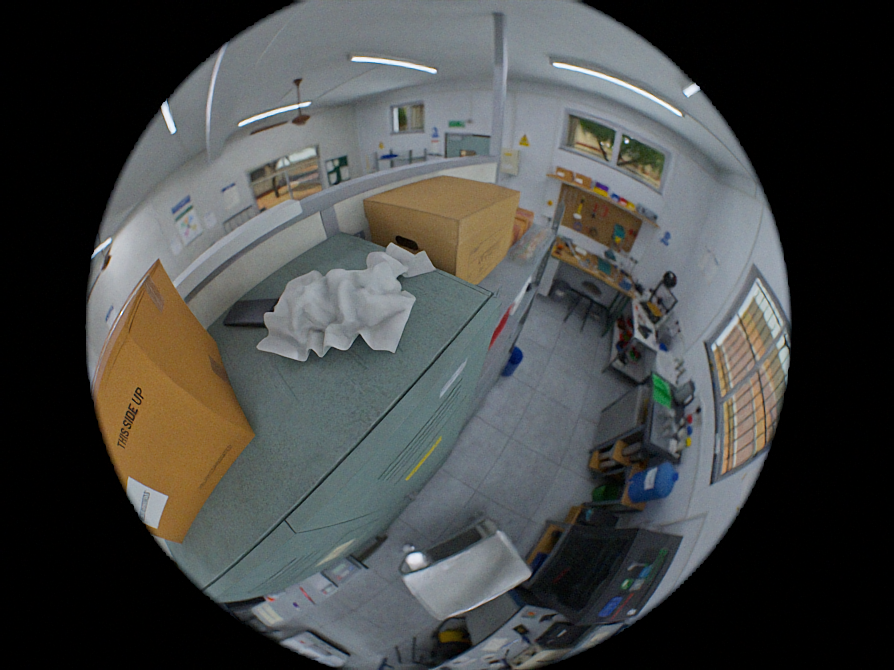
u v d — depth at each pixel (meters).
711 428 0.505
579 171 1.927
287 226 0.411
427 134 2.753
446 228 0.434
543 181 2.340
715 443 0.392
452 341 0.314
